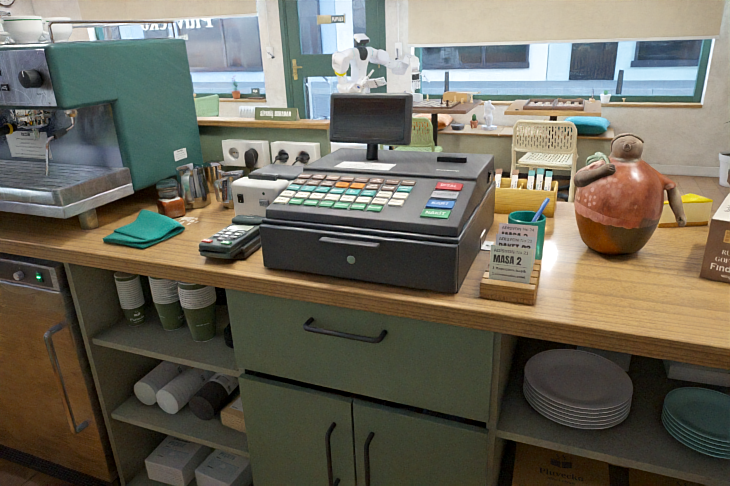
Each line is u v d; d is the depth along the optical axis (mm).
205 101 5914
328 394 1180
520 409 1125
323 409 1186
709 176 4958
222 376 1562
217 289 1623
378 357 1079
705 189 4603
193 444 1687
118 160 1463
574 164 3713
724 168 4614
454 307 953
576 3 4846
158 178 1563
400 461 1155
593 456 1012
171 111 1584
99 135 1457
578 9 4855
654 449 1007
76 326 1449
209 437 1442
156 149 1543
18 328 1520
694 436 974
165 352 1381
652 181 1041
